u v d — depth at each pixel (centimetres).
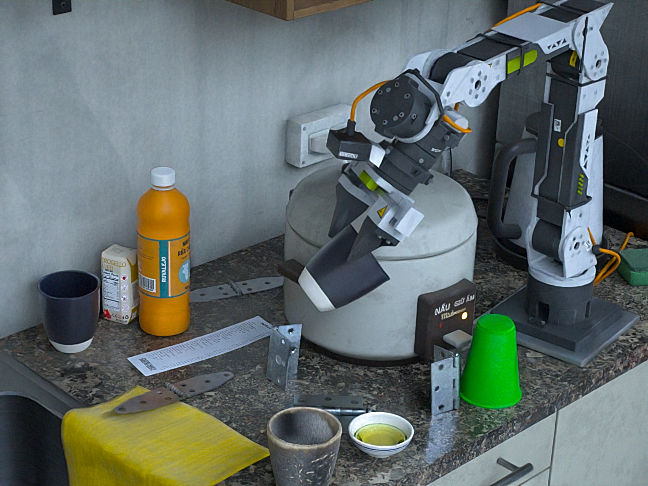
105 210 208.6
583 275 205.6
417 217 170.1
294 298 199.5
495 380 189.2
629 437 222.0
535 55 180.8
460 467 190.8
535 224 203.8
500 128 258.7
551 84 195.0
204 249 225.3
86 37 196.1
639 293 221.6
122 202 210.3
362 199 181.7
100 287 212.7
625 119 238.7
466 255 196.1
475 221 198.2
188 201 219.5
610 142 242.2
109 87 201.7
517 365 191.1
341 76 234.2
